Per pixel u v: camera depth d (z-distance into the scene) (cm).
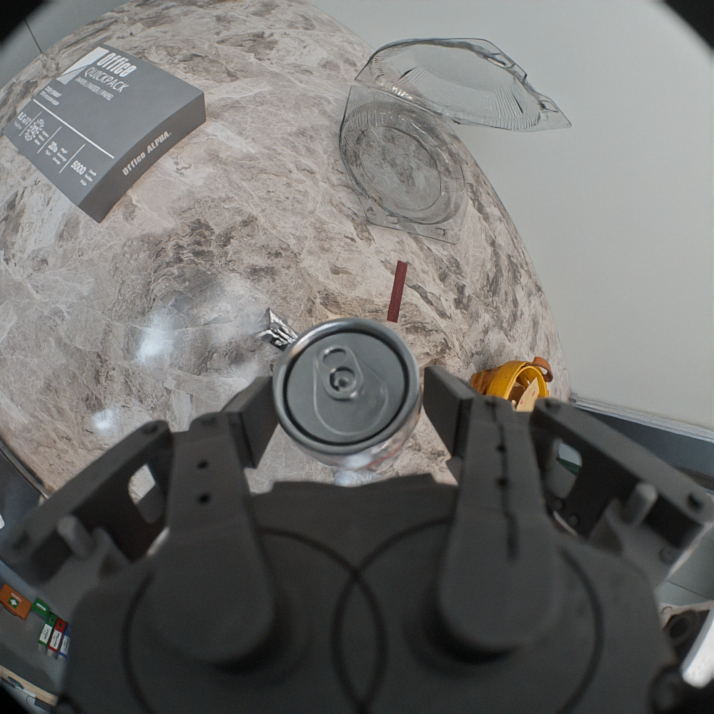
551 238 45.1
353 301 36.1
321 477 37.5
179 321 27.0
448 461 10.5
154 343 25.9
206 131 23.3
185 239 25.7
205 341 28.7
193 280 27.0
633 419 53.5
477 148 40.4
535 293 56.5
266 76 24.2
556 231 42.7
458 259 43.5
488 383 40.5
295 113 27.8
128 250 22.6
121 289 23.0
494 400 6.4
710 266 15.0
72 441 21.1
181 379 27.9
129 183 20.0
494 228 47.3
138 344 25.0
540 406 6.0
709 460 44.8
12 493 12.6
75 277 19.6
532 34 11.9
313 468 36.7
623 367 49.9
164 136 18.8
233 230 28.1
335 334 11.5
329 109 29.7
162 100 15.3
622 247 31.6
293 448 35.1
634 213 24.7
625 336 44.0
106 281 21.9
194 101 17.5
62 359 19.9
